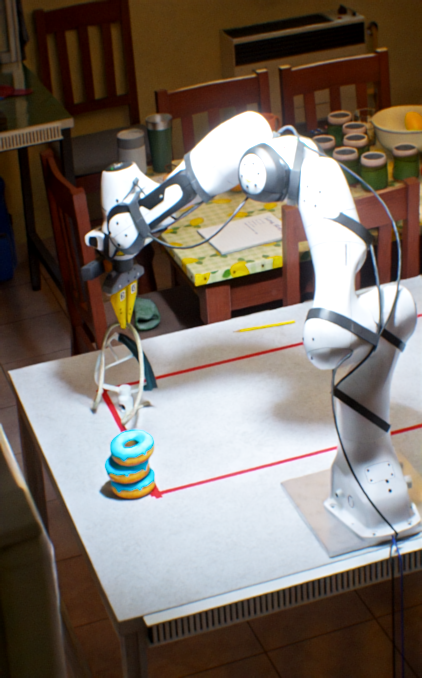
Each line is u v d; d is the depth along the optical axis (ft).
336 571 9.909
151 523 10.567
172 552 10.235
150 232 10.805
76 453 11.491
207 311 14.204
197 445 11.455
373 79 17.633
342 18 21.693
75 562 14.999
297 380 12.230
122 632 9.637
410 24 22.649
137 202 10.811
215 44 21.721
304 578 9.870
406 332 10.106
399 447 11.192
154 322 15.482
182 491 10.902
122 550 10.302
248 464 11.156
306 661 13.359
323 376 12.254
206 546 10.266
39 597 4.180
